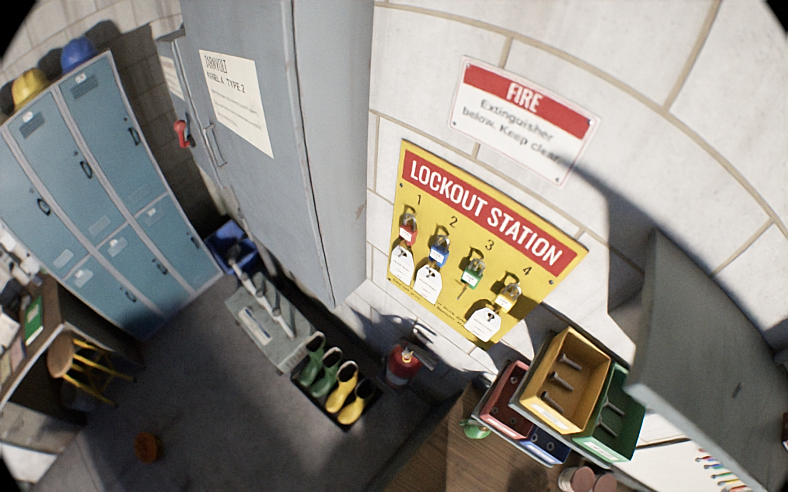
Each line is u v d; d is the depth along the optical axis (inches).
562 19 8.43
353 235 29.32
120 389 52.50
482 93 13.44
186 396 57.17
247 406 59.33
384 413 63.18
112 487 34.89
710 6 3.57
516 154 14.54
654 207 10.70
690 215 9.35
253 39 12.24
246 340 69.43
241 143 22.65
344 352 71.35
